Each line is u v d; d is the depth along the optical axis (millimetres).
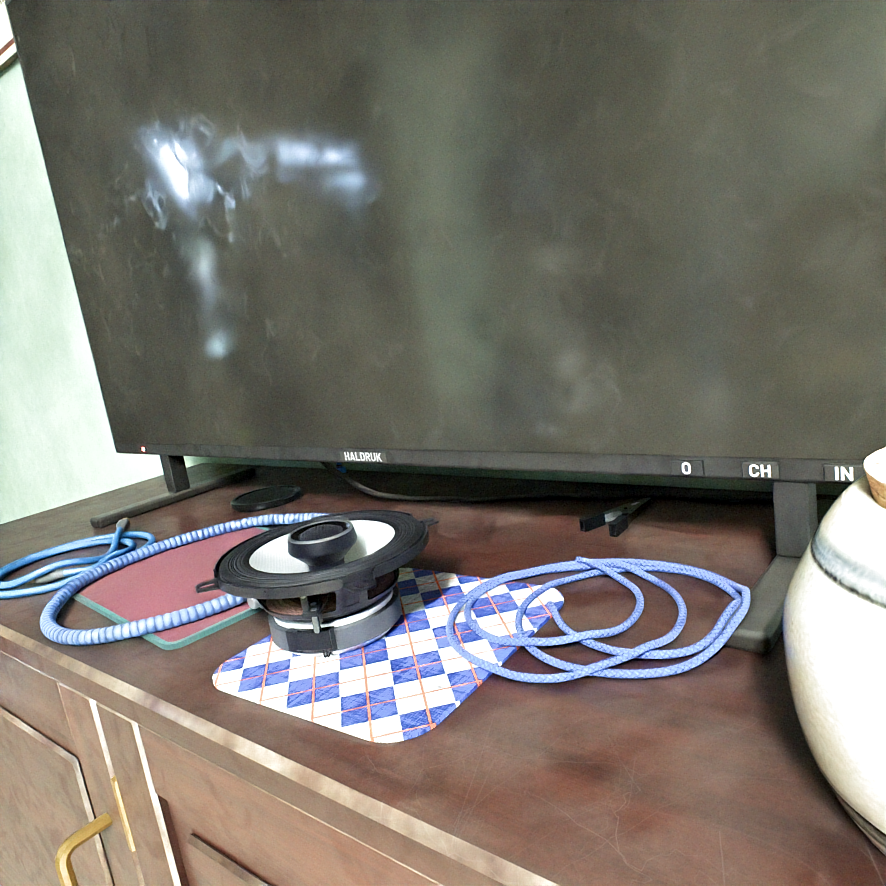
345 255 598
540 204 475
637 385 464
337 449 668
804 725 240
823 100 363
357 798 299
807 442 408
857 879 224
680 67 401
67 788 573
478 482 763
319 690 383
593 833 258
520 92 464
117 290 844
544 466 526
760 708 314
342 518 491
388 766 314
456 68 489
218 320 733
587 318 474
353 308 608
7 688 602
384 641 427
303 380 673
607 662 355
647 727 313
